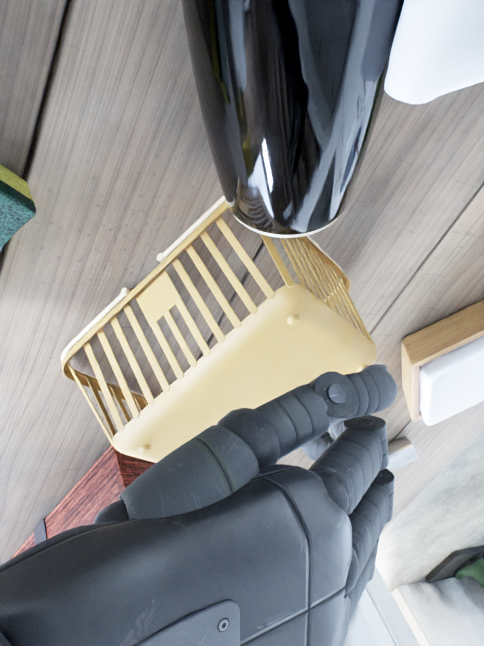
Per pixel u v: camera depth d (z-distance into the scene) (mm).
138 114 286
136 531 148
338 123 232
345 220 391
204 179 325
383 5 204
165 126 295
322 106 223
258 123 231
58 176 291
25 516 473
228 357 308
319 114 226
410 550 4000
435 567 4507
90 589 134
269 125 230
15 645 127
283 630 160
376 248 422
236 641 149
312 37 201
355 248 413
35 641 128
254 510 159
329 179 257
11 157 276
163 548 146
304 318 308
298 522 162
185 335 405
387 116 346
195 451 170
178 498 157
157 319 336
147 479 164
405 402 604
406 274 457
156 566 143
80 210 308
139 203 319
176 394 316
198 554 148
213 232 353
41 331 353
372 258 428
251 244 372
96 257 332
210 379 313
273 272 397
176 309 384
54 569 138
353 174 269
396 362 543
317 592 165
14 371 366
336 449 196
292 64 208
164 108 289
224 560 150
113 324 354
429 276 471
